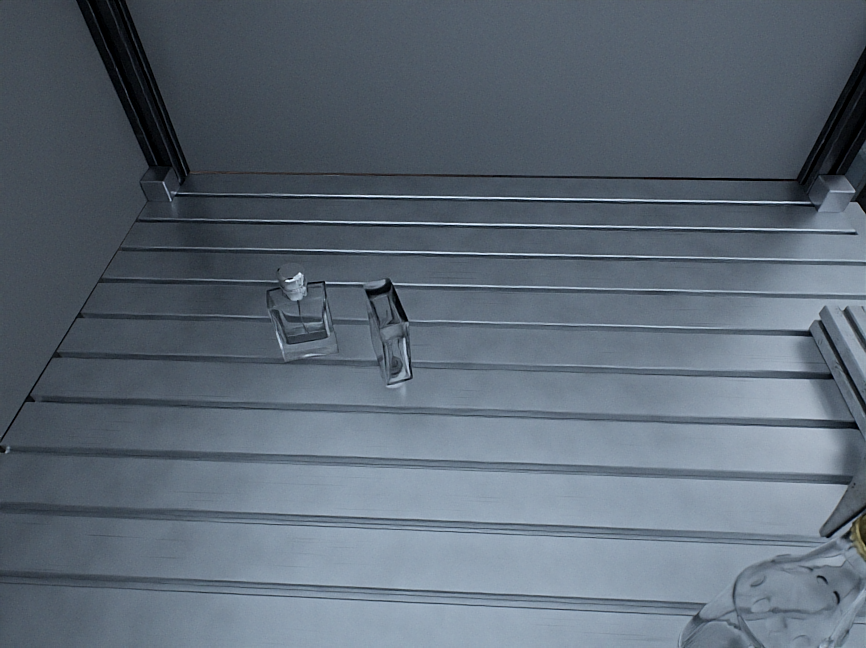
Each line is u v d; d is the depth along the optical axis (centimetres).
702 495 55.0
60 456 59.0
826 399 61.8
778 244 78.3
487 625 47.9
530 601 50.2
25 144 62.7
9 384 61.3
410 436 59.8
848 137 79.2
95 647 47.3
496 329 69.2
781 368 64.6
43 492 56.4
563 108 81.4
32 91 63.6
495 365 66.0
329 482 56.5
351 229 82.0
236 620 48.5
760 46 74.0
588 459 57.7
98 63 74.9
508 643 47.0
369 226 83.5
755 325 68.8
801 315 69.7
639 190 86.8
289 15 74.0
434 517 54.0
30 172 63.6
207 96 82.8
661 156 86.2
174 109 84.5
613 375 64.4
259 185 89.4
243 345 68.2
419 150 87.5
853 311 64.6
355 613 48.7
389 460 58.3
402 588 49.9
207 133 87.2
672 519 53.5
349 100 82.1
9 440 60.3
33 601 49.8
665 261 77.6
